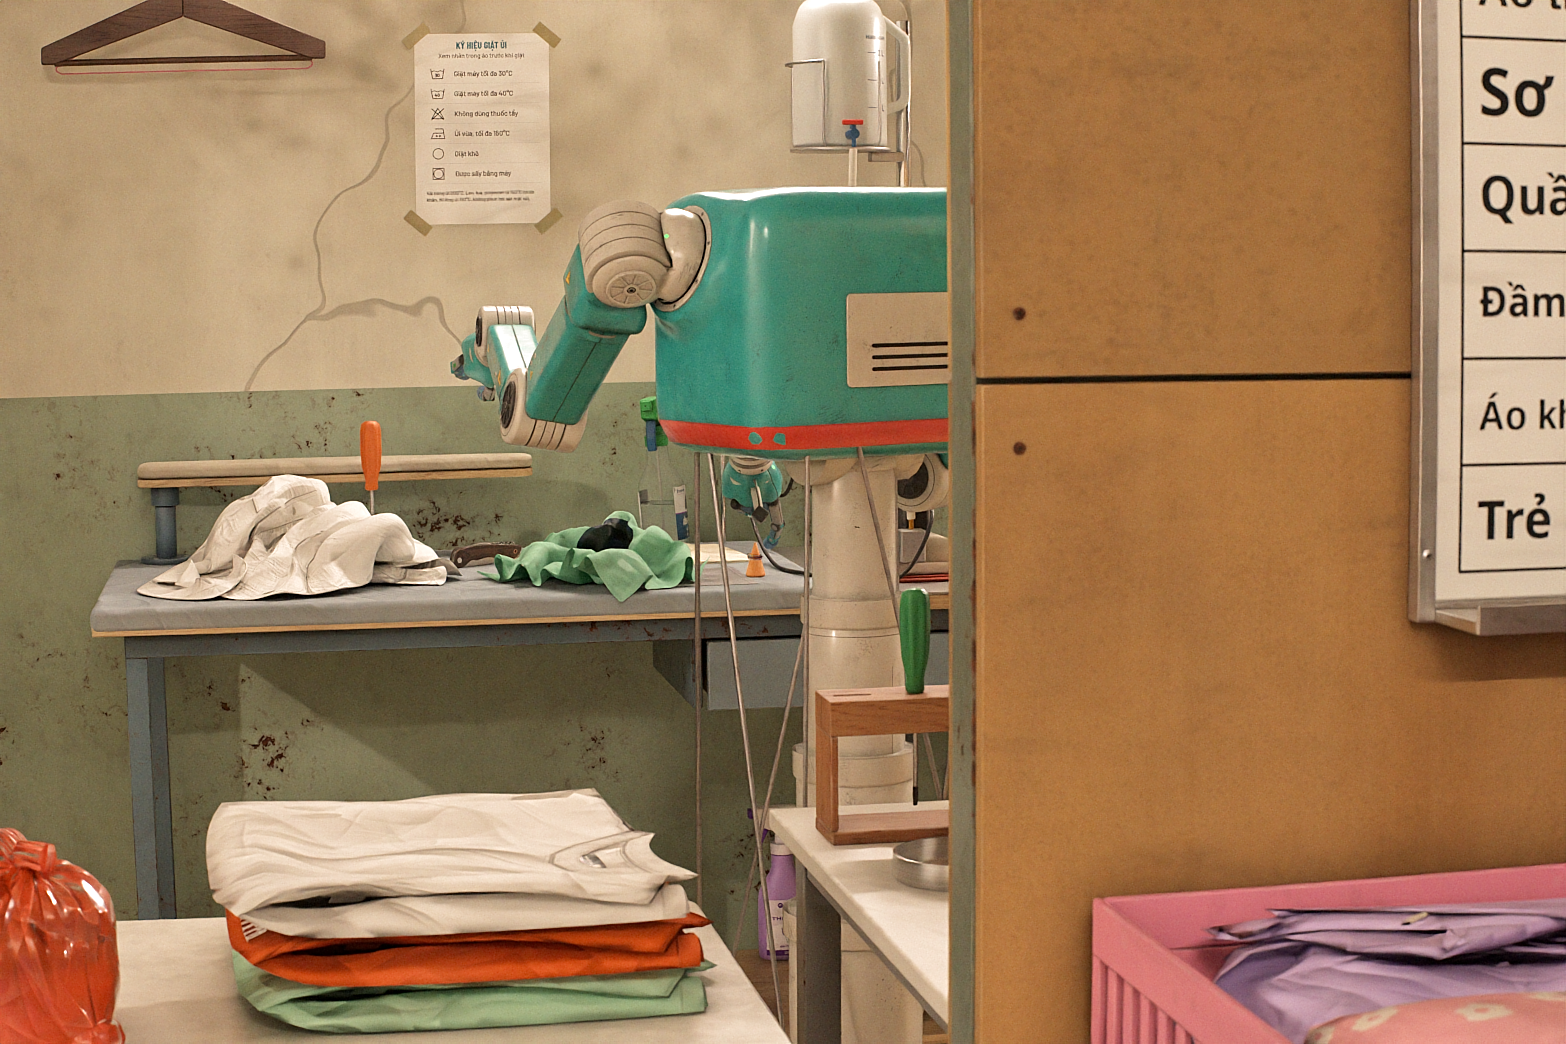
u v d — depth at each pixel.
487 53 4.036
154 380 3.994
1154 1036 1.478
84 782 4.037
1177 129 1.557
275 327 4.020
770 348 2.849
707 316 2.899
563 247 4.090
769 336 2.848
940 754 4.289
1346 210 1.582
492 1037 1.872
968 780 1.600
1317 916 1.542
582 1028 1.895
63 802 4.034
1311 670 1.609
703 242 2.893
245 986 1.948
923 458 3.063
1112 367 1.565
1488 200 1.586
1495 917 1.510
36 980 1.753
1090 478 1.569
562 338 2.983
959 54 1.566
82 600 4.008
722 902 4.247
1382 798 1.627
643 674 4.184
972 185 1.553
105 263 3.961
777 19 4.114
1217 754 1.603
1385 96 1.579
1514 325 1.598
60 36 3.911
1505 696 1.636
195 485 3.870
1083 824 1.592
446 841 2.105
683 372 2.961
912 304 2.932
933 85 4.171
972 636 1.583
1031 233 1.547
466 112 4.039
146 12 3.821
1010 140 1.539
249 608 3.415
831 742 2.209
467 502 4.104
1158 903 1.575
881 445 2.941
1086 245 1.554
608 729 4.183
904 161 4.056
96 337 3.971
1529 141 1.587
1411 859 1.636
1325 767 1.618
